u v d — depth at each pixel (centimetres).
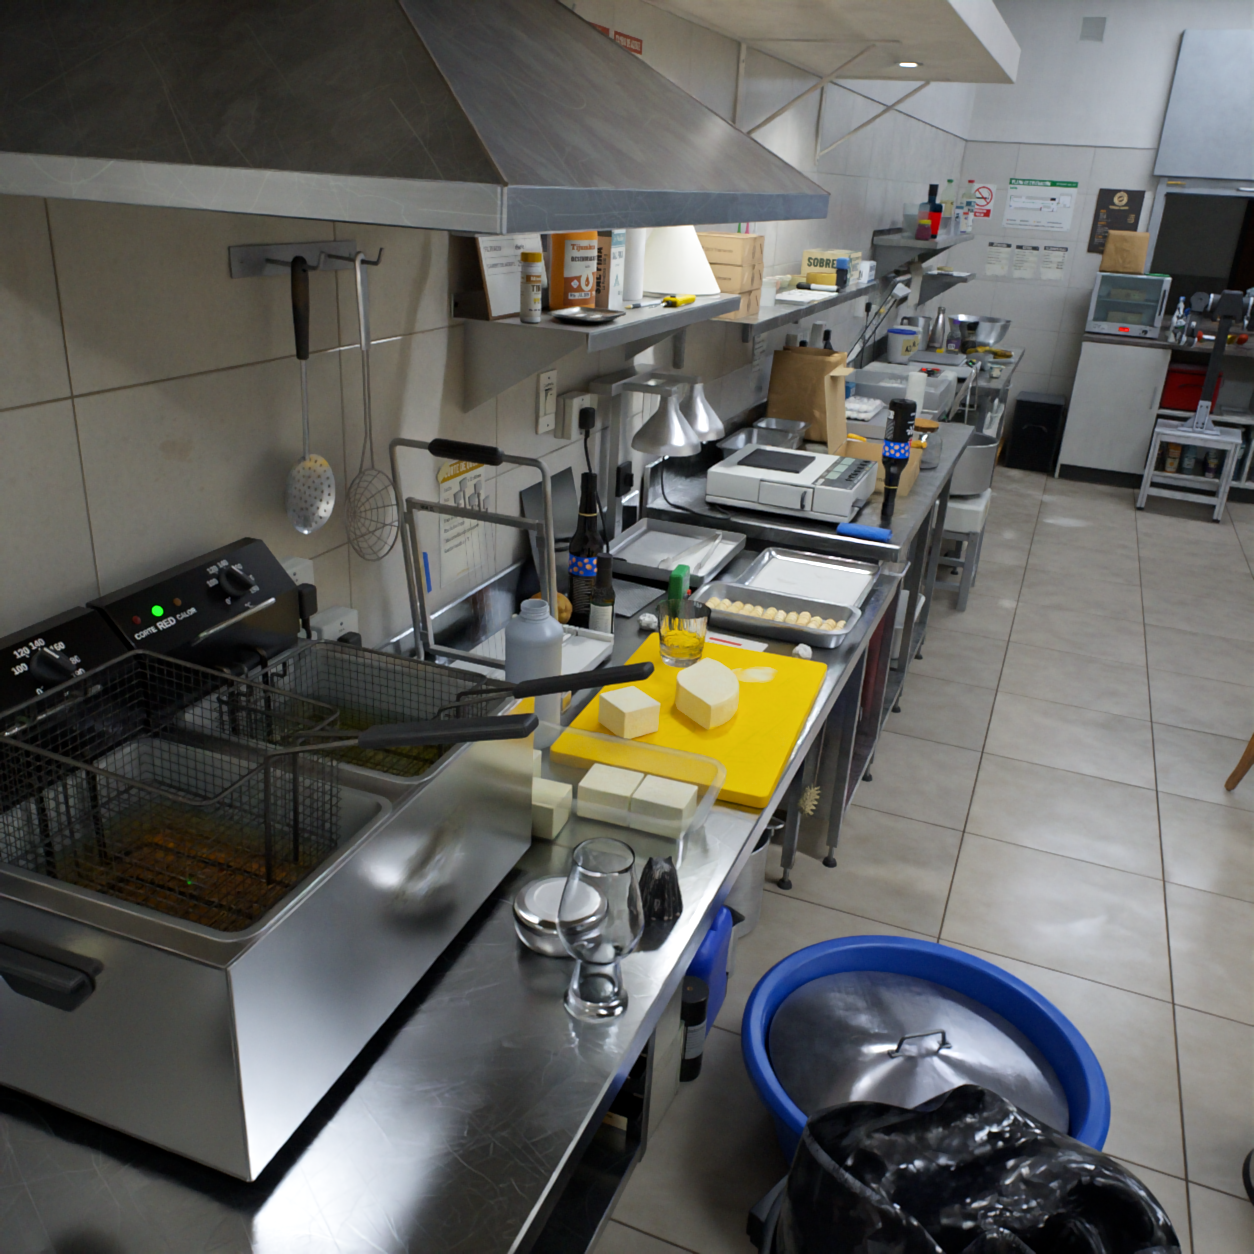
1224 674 425.3
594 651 193.4
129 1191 91.9
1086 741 366.1
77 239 109.9
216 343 130.2
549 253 204.5
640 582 236.2
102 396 116.4
